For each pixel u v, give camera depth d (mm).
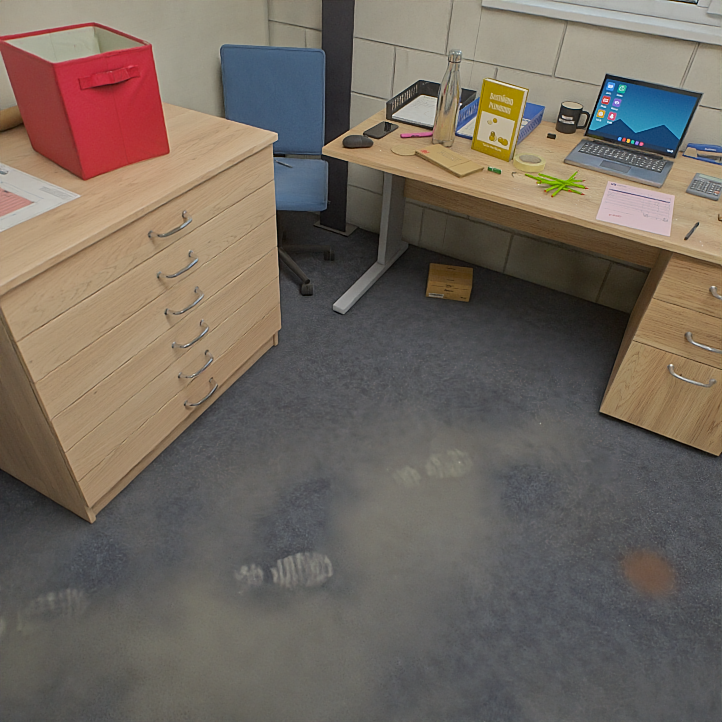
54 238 1321
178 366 1830
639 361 1977
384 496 1885
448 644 1551
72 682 1438
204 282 1794
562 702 1460
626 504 1909
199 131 1813
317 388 2232
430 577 1688
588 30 2141
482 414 2175
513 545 1778
